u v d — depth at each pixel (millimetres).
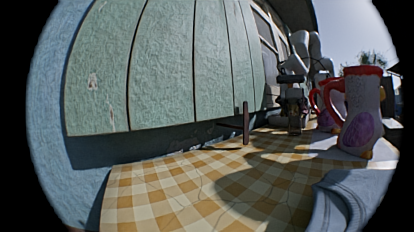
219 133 368
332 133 227
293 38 471
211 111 214
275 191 105
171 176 157
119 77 105
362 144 62
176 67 164
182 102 173
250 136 370
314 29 1211
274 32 744
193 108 188
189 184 139
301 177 114
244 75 296
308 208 55
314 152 170
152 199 96
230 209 89
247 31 330
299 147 217
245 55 306
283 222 53
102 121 90
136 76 122
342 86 138
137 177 136
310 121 473
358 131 77
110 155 163
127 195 87
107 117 95
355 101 92
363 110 71
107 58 89
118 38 94
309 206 57
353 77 87
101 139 152
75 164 84
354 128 89
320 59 439
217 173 170
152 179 140
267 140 309
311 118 550
